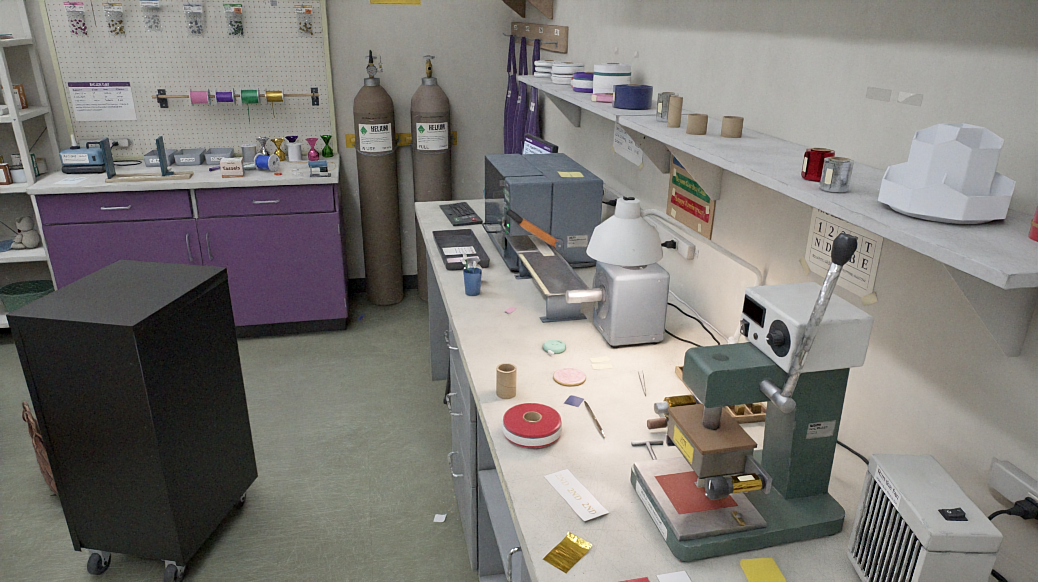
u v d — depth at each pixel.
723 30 1.742
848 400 1.375
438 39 3.977
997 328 0.972
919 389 1.193
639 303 1.714
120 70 3.662
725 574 1.057
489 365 1.669
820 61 1.387
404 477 2.694
